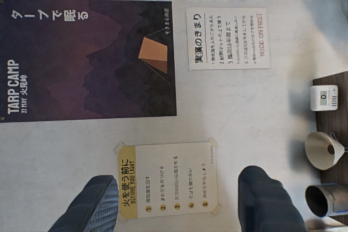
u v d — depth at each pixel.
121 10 0.672
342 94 0.626
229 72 0.702
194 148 0.674
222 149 0.686
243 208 0.126
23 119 0.624
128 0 0.676
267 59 0.715
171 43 0.684
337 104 0.643
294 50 0.732
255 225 0.114
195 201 0.666
